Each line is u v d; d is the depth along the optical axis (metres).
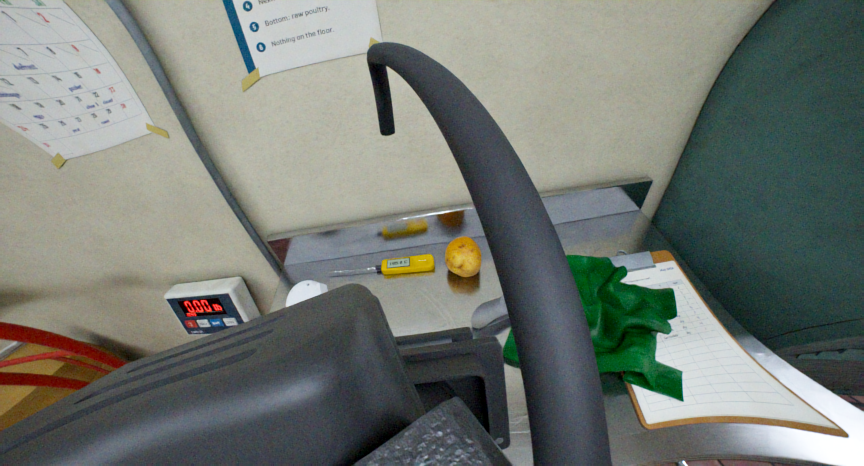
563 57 0.416
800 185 0.354
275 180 0.540
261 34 0.366
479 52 0.411
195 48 0.363
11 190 0.489
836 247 0.339
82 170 0.470
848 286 0.339
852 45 0.319
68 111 0.393
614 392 0.367
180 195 0.540
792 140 0.355
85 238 0.595
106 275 0.701
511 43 0.402
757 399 0.315
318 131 0.481
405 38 0.392
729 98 0.416
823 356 0.425
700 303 0.425
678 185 0.573
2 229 0.557
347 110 0.461
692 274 0.476
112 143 0.440
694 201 0.532
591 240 0.591
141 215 0.564
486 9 0.368
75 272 0.683
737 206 0.433
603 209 0.621
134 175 0.494
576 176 0.580
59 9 0.312
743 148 0.408
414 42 0.397
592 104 0.472
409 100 0.457
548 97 0.463
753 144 0.394
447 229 0.629
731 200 0.442
